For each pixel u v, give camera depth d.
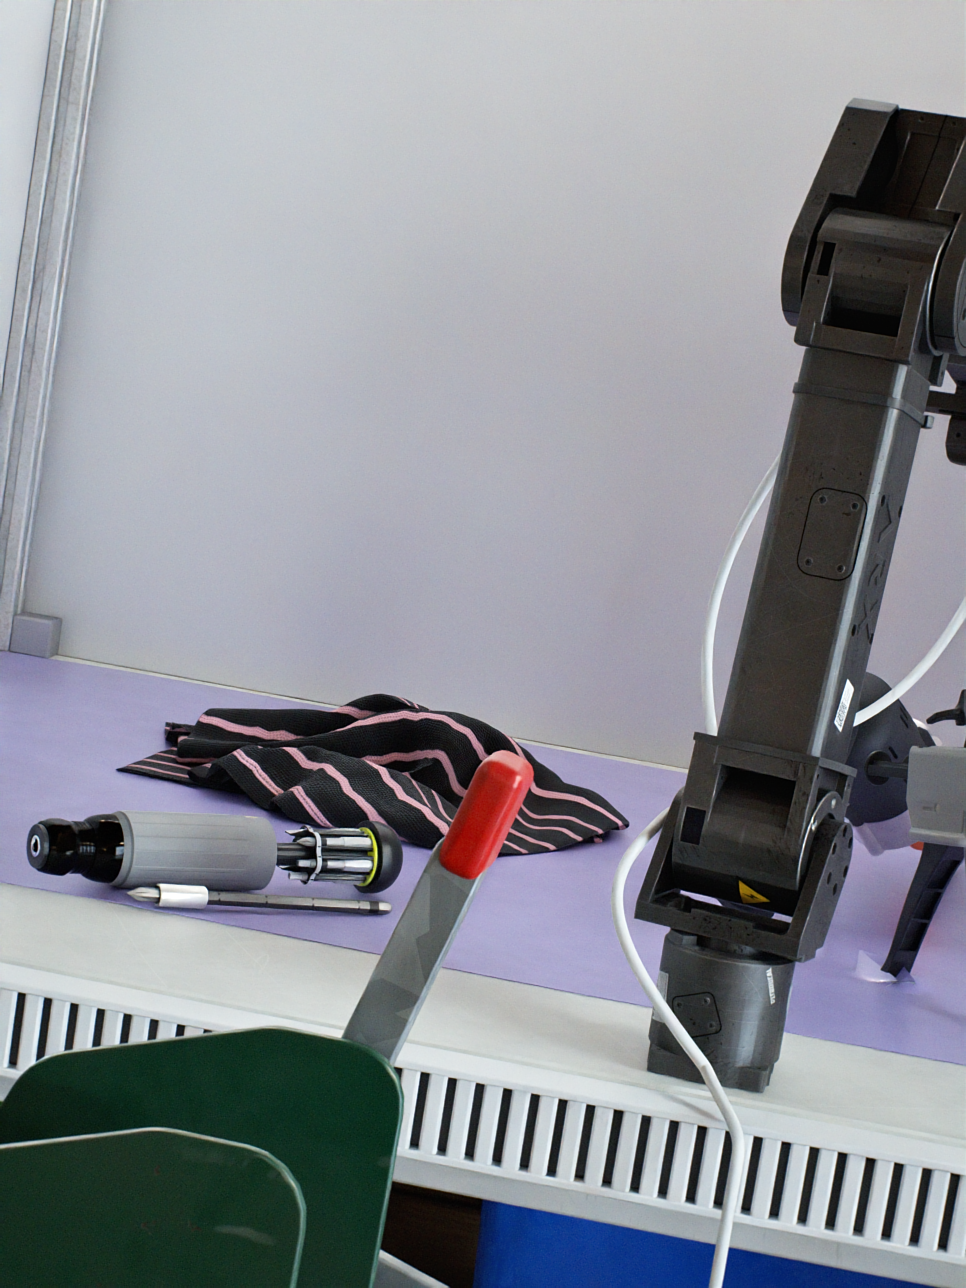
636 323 2.302
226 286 2.345
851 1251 1.491
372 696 2.061
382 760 2.037
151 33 2.334
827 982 1.734
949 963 1.825
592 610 2.328
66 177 2.324
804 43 2.264
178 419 2.360
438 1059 1.482
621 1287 2.709
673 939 1.507
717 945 1.502
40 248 2.339
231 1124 0.813
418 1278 0.842
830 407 1.520
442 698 2.352
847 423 1.516
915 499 2.285
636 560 2.320
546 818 2.022
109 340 2.362
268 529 2.359
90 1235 0.716
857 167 1.550
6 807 1.847
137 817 1.689
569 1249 2.742
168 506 2.368
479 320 2.319
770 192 2.278
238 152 2.334
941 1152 1.455
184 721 2.201
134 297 2.356
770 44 2.268
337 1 2.311
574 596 2.329
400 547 2.345
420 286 2.323
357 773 1.945
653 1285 2.693
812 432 1.522
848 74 2.262
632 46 2.283
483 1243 2.884
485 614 2.340
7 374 2.346
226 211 2.339
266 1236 0.708
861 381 1.517
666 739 2.329
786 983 1.505
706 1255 2.671
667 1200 1.461
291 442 2.349
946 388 2.274
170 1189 0.711
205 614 2.372
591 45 2.287
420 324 2.326
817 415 1.522
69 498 2.379
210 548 2.367
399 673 2.355
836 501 1.513
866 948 1.831
